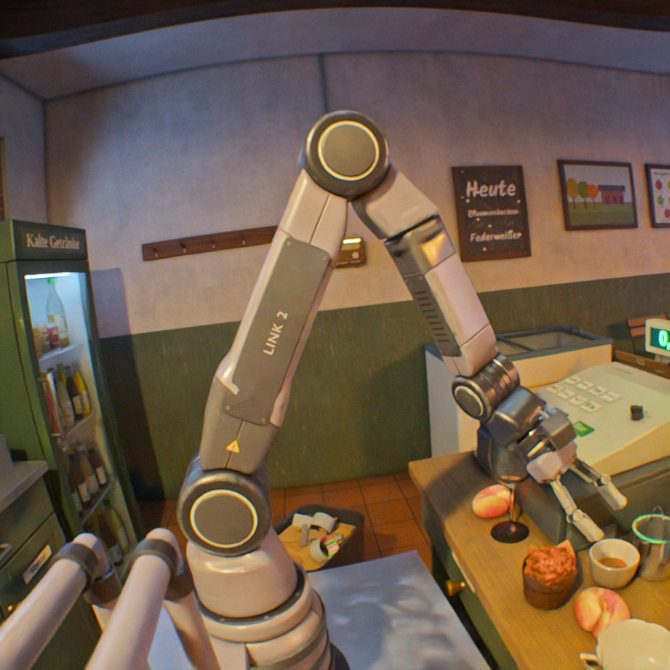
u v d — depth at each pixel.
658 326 0.771
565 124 2.793
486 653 0.949
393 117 2.667
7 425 1.323
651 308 3.055
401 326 2.842
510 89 2.719
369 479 2.912
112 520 1.740
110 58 2.092
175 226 2.609
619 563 0.545
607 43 2.379
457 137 2.726
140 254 2.605
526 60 2.703
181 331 2.693
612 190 2.875
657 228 2.980
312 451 2.884
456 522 0.796
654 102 2.849
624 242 2.957
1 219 2.042
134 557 0.183
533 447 0.451
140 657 0.119
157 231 2.600
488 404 0.458
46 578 0.158
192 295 2.675
